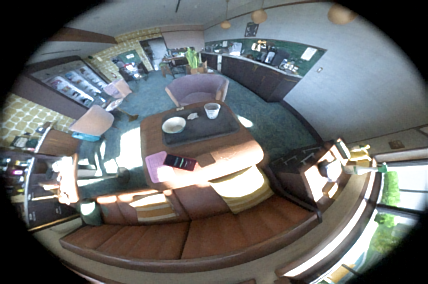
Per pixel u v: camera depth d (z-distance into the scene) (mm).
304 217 201
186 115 448
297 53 545
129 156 1012
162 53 2971
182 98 953
